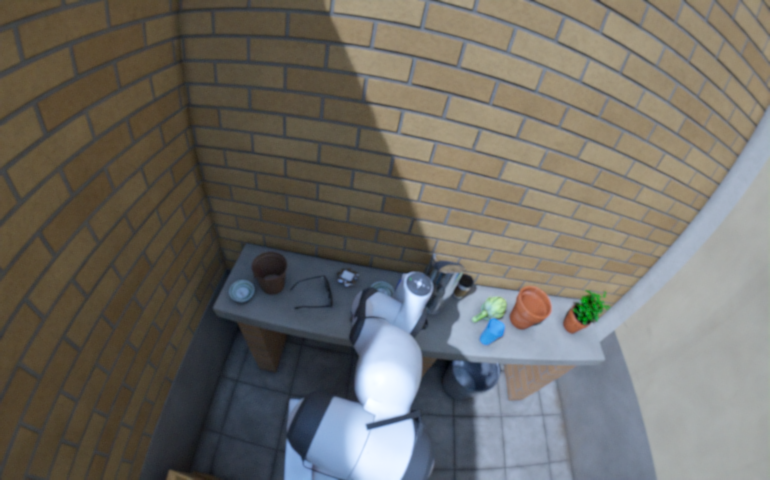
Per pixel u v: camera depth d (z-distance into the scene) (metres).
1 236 0.252
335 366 1.552
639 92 0.650
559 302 1.282
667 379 0.886
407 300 0.713
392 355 0.420
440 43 0.657
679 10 0.460
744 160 0.660
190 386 1.031
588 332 1.174
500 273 1.219
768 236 0.548
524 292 1.142
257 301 1.015
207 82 0.739
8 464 0.175
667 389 0.867
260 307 1.001
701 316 0.803
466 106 0.766
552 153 0.832
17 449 0.211
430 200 0.992
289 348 1.569
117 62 0.454
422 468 0.322
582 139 0.784
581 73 0.657
